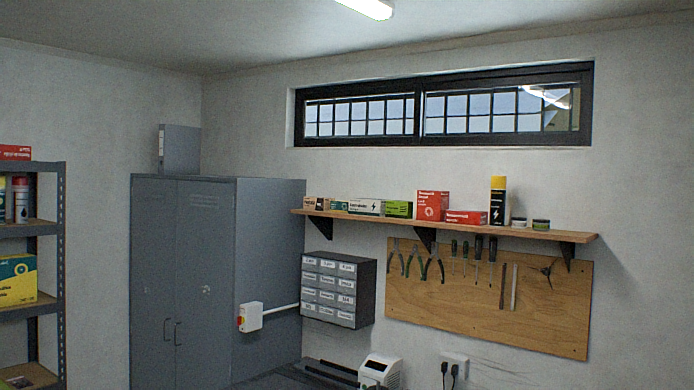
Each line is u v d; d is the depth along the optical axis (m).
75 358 2.539
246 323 2.197
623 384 1.682
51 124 2.394
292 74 2.612
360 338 2.364
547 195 1.838
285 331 2.468
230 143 2.918
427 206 1.985
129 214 2.748
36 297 2.108
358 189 2.362
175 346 2.489
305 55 2.419
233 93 2.898
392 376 2.097
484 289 1.971
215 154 3.003
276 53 2.395
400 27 1.901
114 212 2.678
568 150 1.790
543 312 1.832
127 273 2.754
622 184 1.683
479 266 1.983
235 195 2.187
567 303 1.780
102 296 2.644
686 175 1.567
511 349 1.924
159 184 2.551
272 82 2.702
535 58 1.857
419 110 2.235
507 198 1.930
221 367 2.267
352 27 1.924
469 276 2.009
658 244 1.618
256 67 2.729
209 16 1.832
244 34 2.070
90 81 2.535
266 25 1.931
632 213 1.665
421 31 1.943
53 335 2.446
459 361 2.012
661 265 1.613
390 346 2.263
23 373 2.197
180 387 2.468
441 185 2.101
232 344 2.214
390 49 2.214
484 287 1.971
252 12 1.774
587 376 1.754
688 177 1.563
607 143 1.711
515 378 1.915
